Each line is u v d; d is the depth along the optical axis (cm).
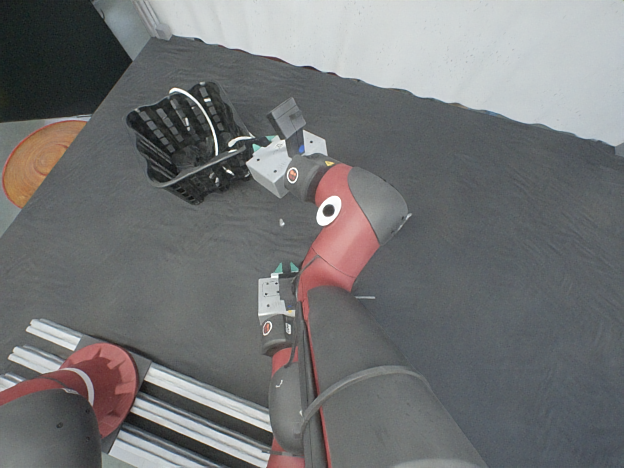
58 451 23.4
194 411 56.4
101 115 82.9
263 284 48.8
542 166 76.9
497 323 62.5
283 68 89.7
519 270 66.7
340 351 15.8
